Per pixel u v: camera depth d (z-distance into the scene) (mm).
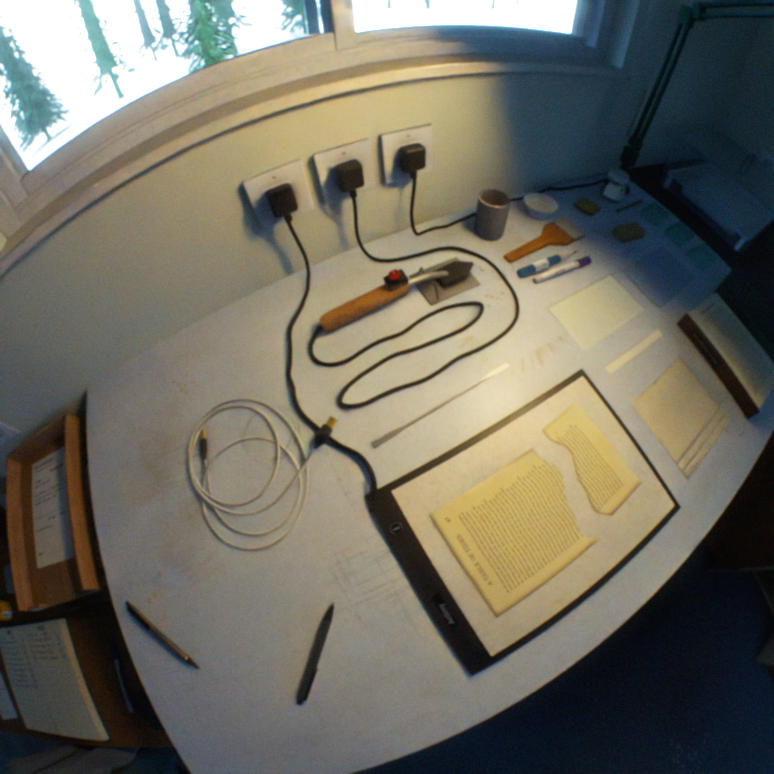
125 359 451
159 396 422
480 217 537
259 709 226
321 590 309
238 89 302
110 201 273
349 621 293
